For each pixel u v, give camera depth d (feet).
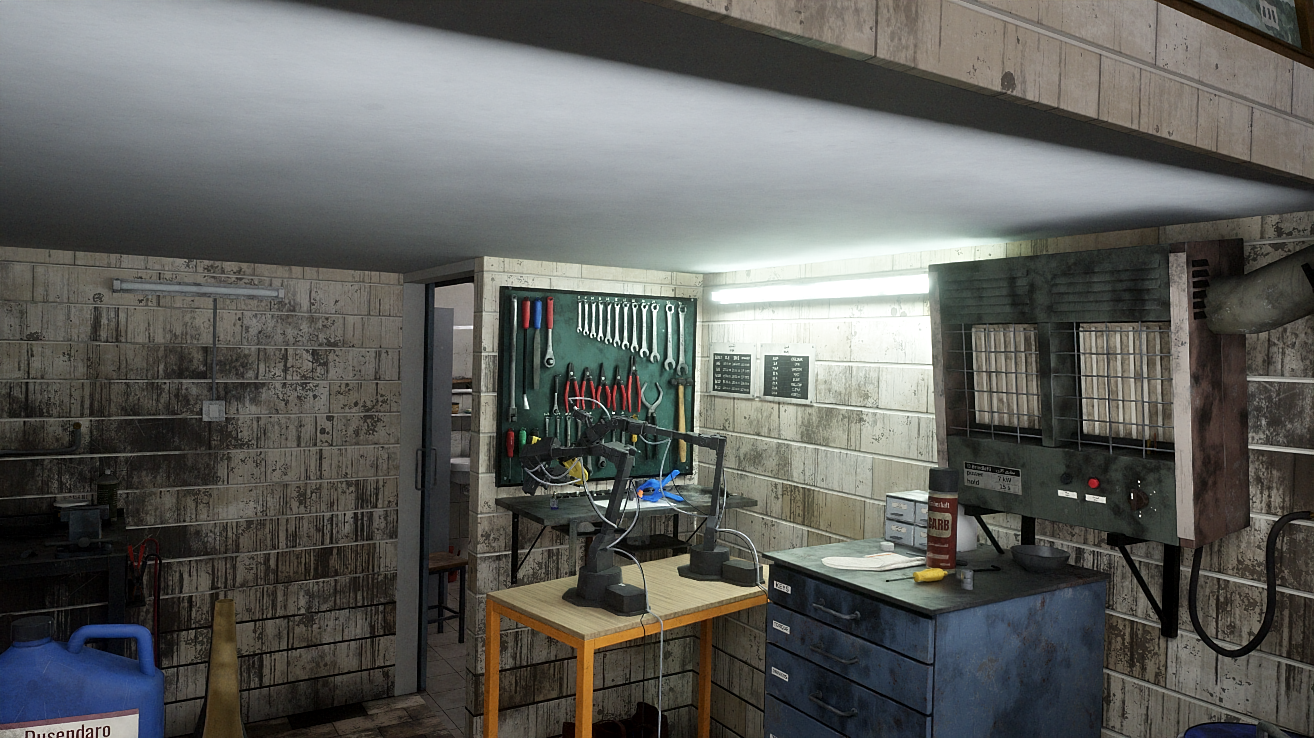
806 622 6.569
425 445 12.939
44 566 8.712
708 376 11.428
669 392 11.271
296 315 11.979
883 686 5.907
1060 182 4.993
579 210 6.458
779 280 10.229
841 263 9.358
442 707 12.489
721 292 11.012
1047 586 6.166
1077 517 6.247
